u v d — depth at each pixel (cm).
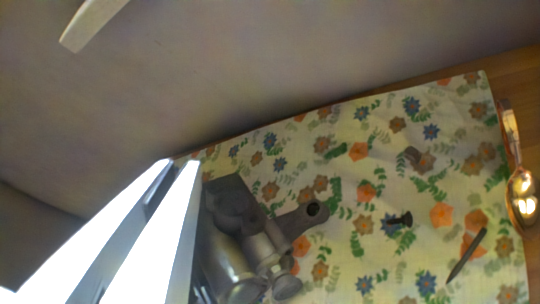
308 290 30.7
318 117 39.1
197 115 43.7
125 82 37.7
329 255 31.1
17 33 28.5
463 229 24.3
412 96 32.6
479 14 24.3
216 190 35.8
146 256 7.6
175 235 8.5
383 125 33.4
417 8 25.5
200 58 34.0
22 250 80.2
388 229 28.6
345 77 35.2
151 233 8.5
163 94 39.8
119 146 52.8
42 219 89.4
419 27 27.5
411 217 27.1
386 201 29.9
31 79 36.5
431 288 23.9
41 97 40.3
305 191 35.9
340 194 33.2
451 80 30.3
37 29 28.5
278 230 31.0
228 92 39.0
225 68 35.3
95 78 36.9
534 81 24.1
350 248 30.1
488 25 25.1
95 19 22.6
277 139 41.5
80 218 102.1
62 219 96.0
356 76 34.9
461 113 28.4
